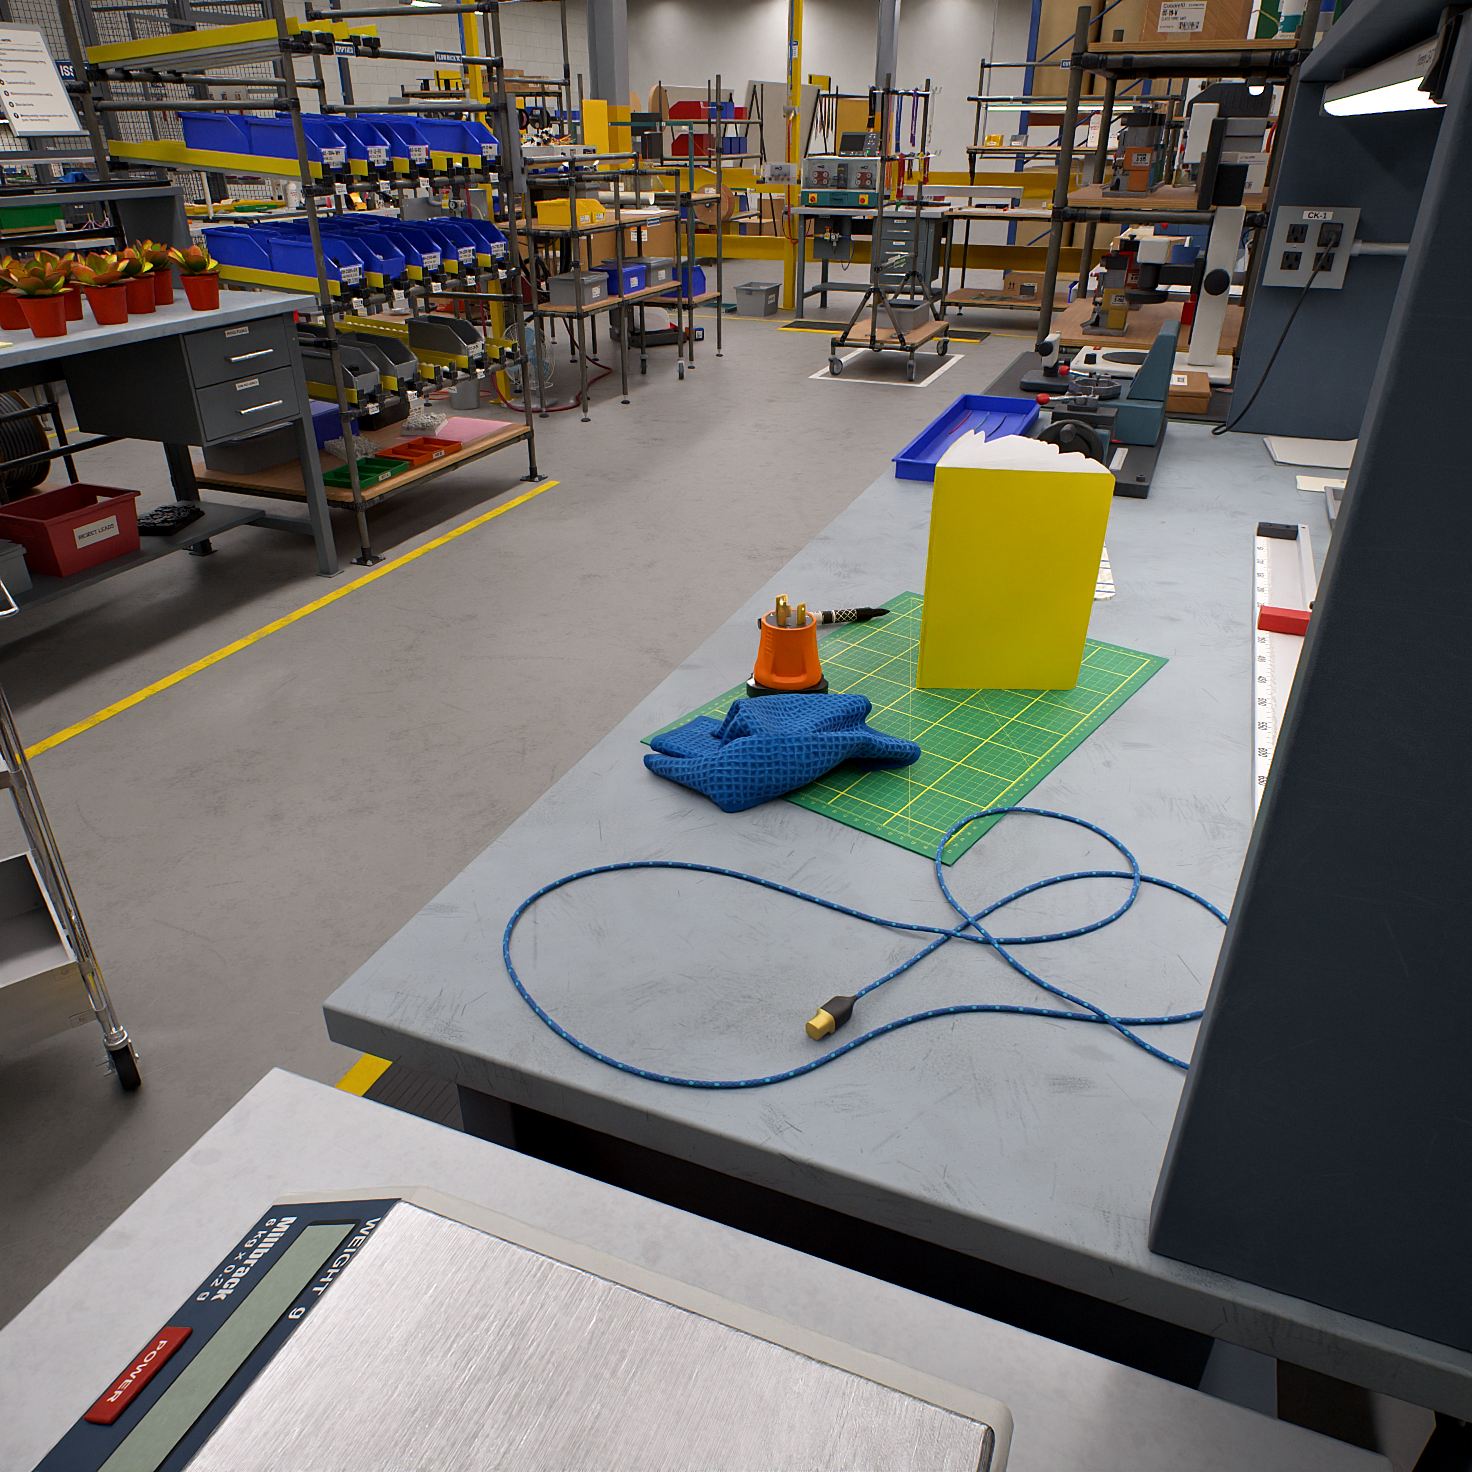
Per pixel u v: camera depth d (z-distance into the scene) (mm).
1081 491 949
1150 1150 586
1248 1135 480
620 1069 637
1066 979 703
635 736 982
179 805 2576
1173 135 6026
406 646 3356
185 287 3187
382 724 2921
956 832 845
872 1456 346
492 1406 359
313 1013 1974
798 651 1013
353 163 3638
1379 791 394
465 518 4439
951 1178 571
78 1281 520
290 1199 504
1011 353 7595
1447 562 354
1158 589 1289
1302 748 398
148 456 5275
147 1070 1855
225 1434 351
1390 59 771
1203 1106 483
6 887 1928
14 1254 1552
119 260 3070
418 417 4787
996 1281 711
